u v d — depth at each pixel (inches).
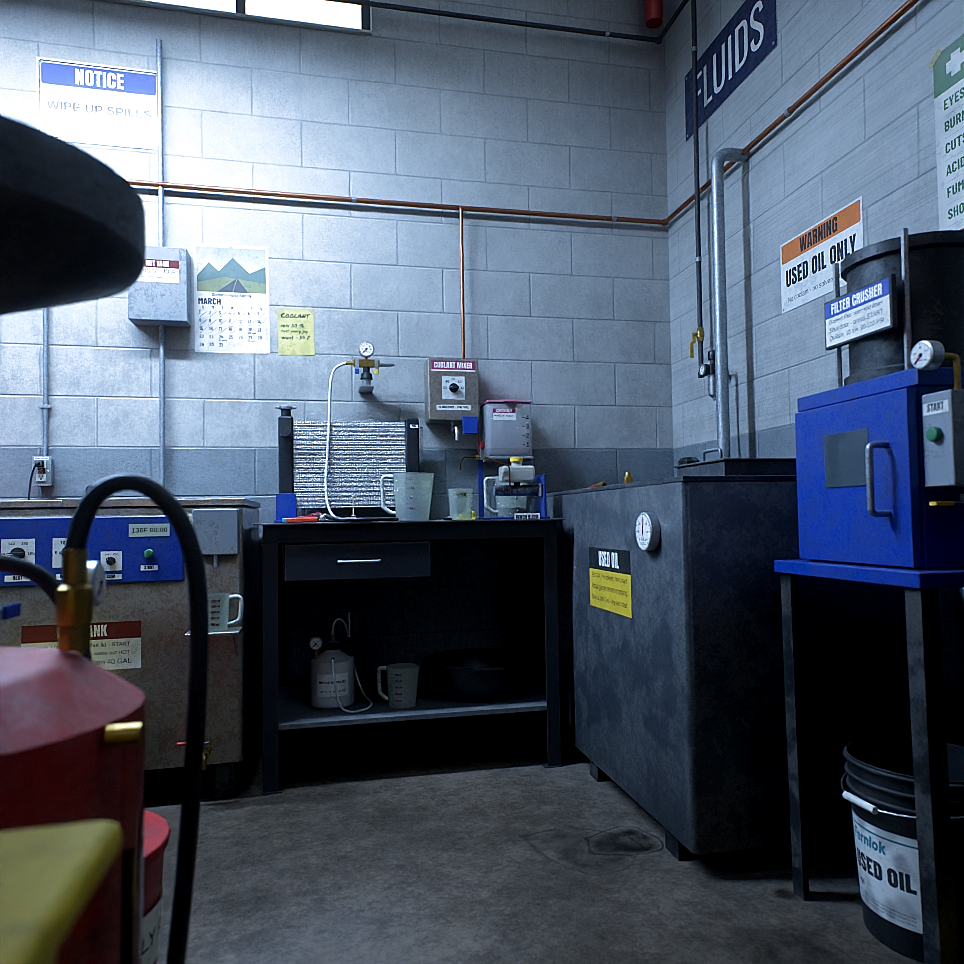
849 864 77.00
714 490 75.83
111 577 93.68
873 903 63.62
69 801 28.61
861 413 62.89
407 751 115.64
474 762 109.88
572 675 109.63
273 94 128.16
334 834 85.77
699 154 130.64
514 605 131.74
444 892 72.10
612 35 138.85
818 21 99.67
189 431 122.97
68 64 121.52
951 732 79.15
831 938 63.83
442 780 102.59
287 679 123.24
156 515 96.37
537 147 137.67
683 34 136.48
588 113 140.05
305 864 78.53
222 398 124.26
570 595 110.21
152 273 119.11
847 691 77.96
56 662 32.16
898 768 70.43
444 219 133.45
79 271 32.74
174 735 95.72
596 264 139.12
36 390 118.55
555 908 68.88
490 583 132.35
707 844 74.01
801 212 102.92
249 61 127.57
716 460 82.00
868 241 90.41
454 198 133.99
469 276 133.96
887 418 60.03
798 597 77.27
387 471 124.78
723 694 75.06
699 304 125.43
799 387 103.38
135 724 30.50
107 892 30.36
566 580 112.00
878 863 62.74
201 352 123.89
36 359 118.75
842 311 67.18
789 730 71.46
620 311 139.73
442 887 73.07
